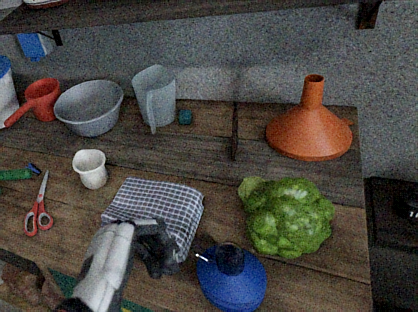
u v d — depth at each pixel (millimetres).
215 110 950
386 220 803
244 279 540
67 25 771
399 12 661
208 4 593
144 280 651
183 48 936
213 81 954
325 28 740
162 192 711
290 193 547
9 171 867
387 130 810
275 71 852
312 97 704
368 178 910
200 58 930
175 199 688
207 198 745
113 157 937
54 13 826
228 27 841
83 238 768
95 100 1135
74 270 715
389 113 784
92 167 899
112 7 731
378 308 1164
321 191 673
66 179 931
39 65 1264
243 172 765
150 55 1002
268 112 880
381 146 840
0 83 1142
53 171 973
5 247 848
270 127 806
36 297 1340
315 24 745
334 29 733
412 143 800
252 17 799
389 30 687
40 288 1355
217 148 843
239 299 533
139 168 876
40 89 1225
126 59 1053
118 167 903
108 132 1027
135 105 1087
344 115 795
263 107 900
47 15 832
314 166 719
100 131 1007
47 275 919
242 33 833
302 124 732
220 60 905
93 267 436
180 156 862
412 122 772
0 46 1305
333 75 792
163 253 477
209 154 836
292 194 545
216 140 864
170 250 474
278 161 757
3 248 862
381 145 839
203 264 588
